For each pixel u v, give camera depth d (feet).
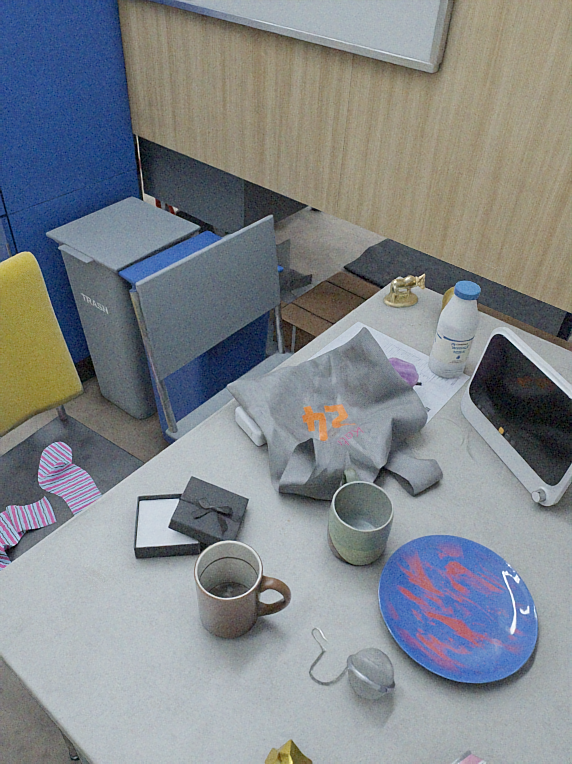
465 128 3.961
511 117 3.748
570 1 3.271
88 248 5.492
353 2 3.961
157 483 3.056
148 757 2.158
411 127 4.195
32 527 3.909
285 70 4.617
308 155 4.865
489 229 4.193
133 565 2.713
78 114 5.548
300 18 4.256
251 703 2.308
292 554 2.792
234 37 4.768
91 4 5.187
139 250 5.508
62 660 2.393
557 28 3.369
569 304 4.090
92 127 5.718
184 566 2.721
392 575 2.684
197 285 4.296
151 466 3.135
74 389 4.519
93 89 5.552
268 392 3.273
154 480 3.069
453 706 2.334
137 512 2.825
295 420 3.293
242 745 2.201
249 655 2.441
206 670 2.390
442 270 9.320
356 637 2.517
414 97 4.078
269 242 4.741
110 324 5.925
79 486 4.189
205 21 4.871
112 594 2.606
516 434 3.132
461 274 9.267
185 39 5.091
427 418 3.261
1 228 5.517
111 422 6.690
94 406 6.860
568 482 2.899
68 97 5.401
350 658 2.347
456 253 4.446
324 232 10.101
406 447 3.302
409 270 9.247
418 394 3.632
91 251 5.456
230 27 4.746
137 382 6.341
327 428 3.332
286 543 2.833
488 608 2.618
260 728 2.245
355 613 2.594
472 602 2.635
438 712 2.315
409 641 2.472
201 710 2.281
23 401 4.288
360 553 2.676
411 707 2.324
